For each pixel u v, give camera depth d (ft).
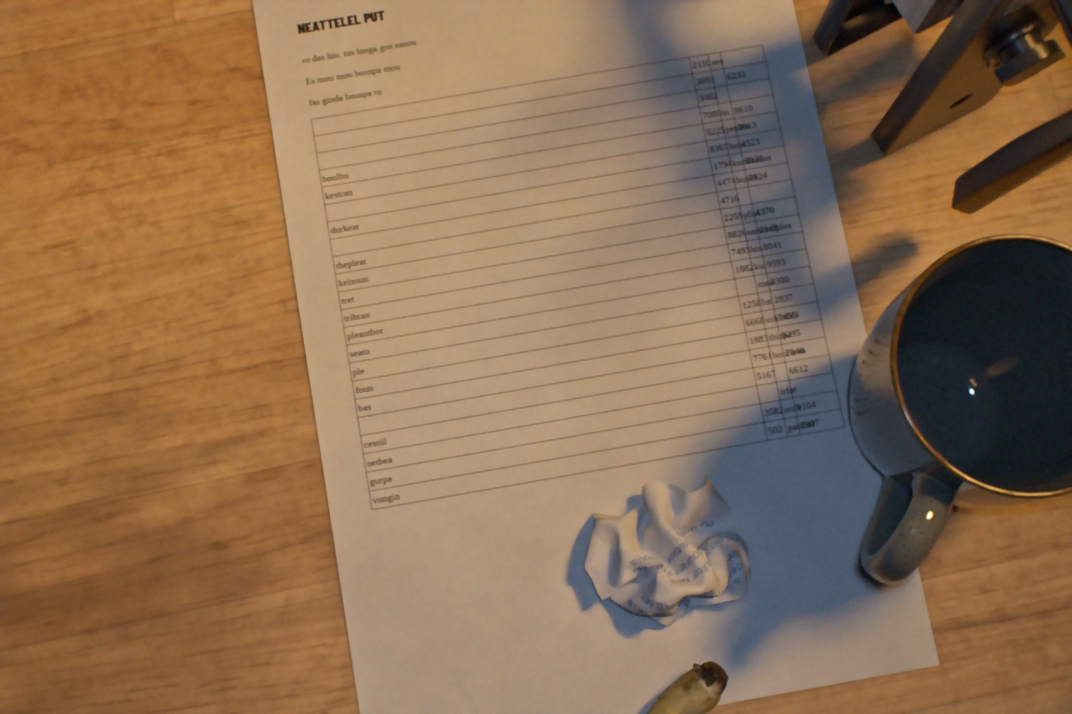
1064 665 1.734
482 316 1.803
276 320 1.803
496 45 1.867
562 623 1.736
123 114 1.850
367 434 1.776
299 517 1.760
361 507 1.760
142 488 1.765
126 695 1.721
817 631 1.737
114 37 1.869
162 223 1.825
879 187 1.839
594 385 1.788
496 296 1.808
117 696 1.721
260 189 1.834
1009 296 1.612
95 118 1.849
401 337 1.798
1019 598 1.748
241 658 1.730
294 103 1.851
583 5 1.878
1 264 1.814
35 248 1.818
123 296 1.808
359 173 1.835
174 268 1.815
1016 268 1.535
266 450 1.774
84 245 1.819
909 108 1.693
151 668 1.727
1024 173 1.549
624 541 1.689
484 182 1.834
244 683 1.724
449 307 1.805
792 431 1.780
